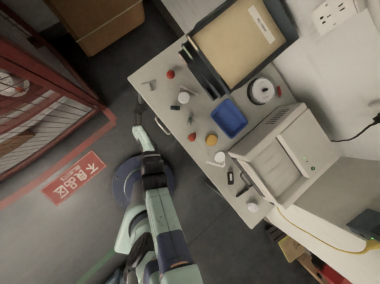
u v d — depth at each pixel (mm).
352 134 918
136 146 1567
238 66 745
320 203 907
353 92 788
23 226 1433
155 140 1597
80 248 1517
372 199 815
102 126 1505
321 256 1239
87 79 1466
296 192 833
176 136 882
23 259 1450
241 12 736
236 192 961
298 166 844
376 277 896
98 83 1484
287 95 995
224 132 908
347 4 624
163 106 863
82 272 1531
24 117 731
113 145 1530
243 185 967
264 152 838
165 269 367
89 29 1238
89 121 1484
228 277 1807
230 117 930
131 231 754
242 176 964
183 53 866
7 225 1417
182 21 1399
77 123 1347
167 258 383
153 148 596
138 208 813
